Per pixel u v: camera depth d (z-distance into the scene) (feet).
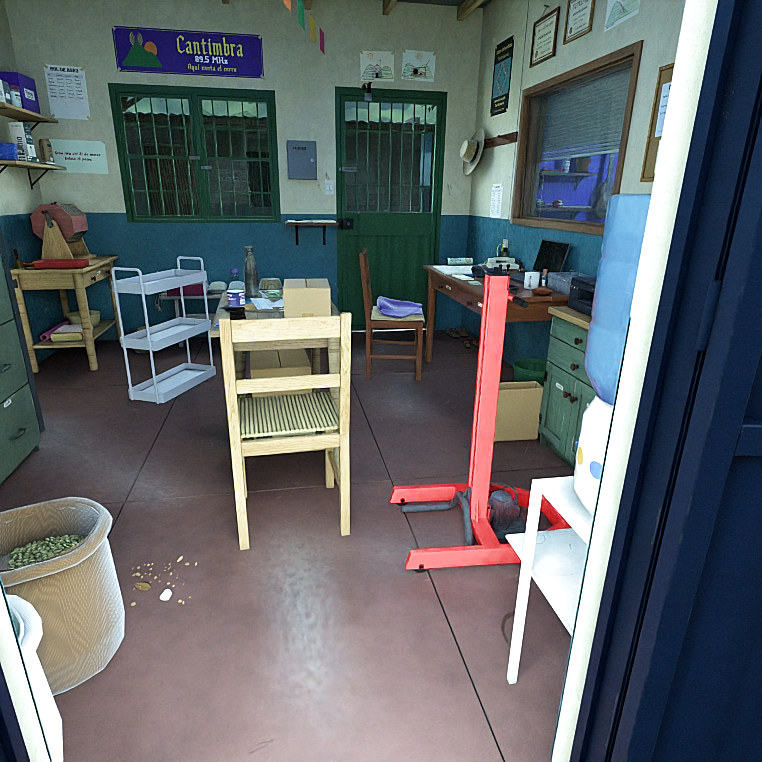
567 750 3.300
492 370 5.914
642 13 8.161
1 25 12.167
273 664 4.833
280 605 5.527
